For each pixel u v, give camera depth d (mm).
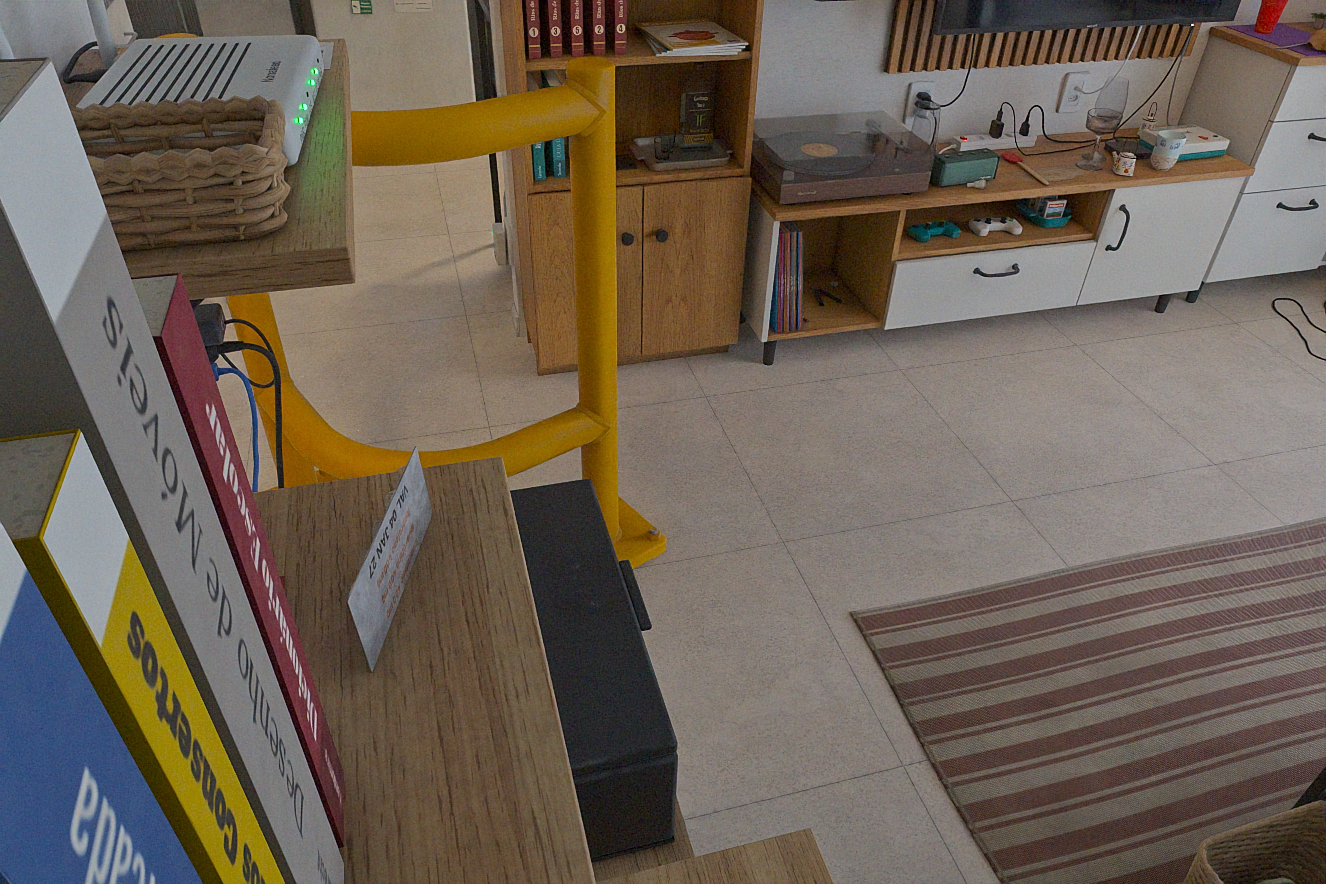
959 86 2768
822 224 2899
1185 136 2666
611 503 2049
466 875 298
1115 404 2673
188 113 492
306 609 385
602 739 836
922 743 1750
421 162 1407
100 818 124
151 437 169
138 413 164
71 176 148
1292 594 2083
